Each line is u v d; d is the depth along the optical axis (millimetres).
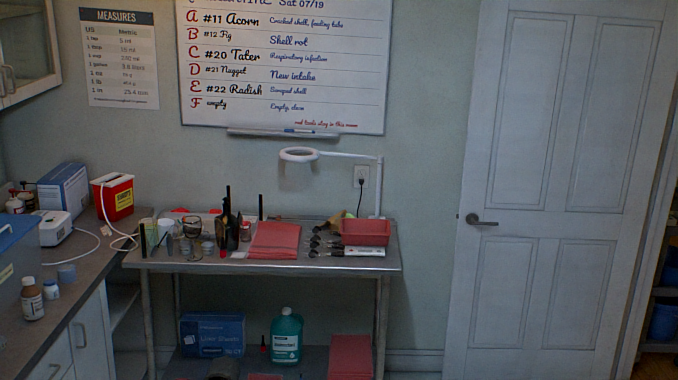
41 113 2842
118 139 2912
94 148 2918
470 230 3067
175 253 2610
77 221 2807
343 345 3119
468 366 3357
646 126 2945
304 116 2929
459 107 2985
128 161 2953
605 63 2824
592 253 3171
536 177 2997
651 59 2840
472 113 2856
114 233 2721
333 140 2994
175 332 3301
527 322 3286
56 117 2854
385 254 2746
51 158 2919
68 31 2726
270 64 2831
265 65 2831
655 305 3622
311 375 3031
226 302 3261
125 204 2860
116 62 2786
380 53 2852
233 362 2966
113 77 2808
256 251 2630
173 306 3245
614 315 3313
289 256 2638
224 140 2953
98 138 2903
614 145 2970
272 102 2894
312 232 2846
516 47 2766
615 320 3325
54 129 2872
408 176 3090
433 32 2849
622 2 2730
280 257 2622
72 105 2840
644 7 2745
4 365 1845
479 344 3322
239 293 3248
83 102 2839
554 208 3061
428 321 3399
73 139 2896
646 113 2922
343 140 2998
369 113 2948
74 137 2893
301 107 2913
